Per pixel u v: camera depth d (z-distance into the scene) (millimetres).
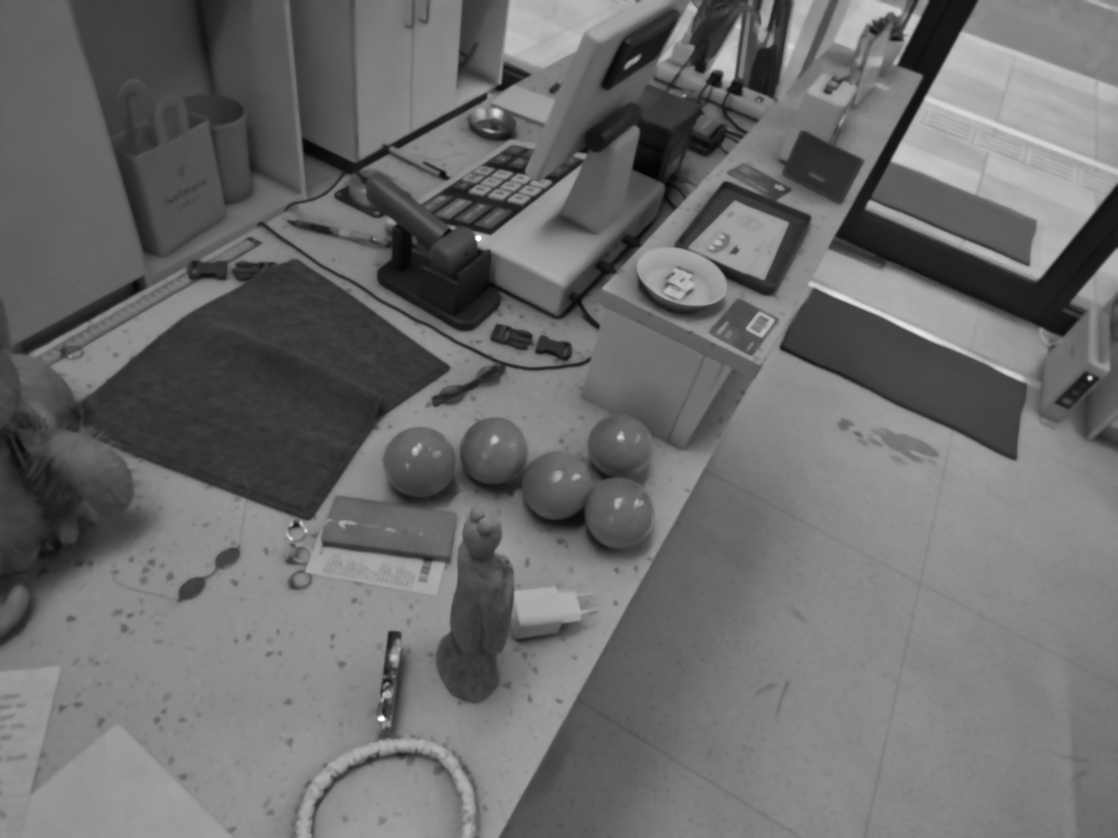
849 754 1632
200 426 795
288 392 846
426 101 2904
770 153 1118
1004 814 1606
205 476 755
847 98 1027
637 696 1632
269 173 2576
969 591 2002
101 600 655
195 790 571
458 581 558
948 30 2531
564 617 695
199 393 824
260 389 844
